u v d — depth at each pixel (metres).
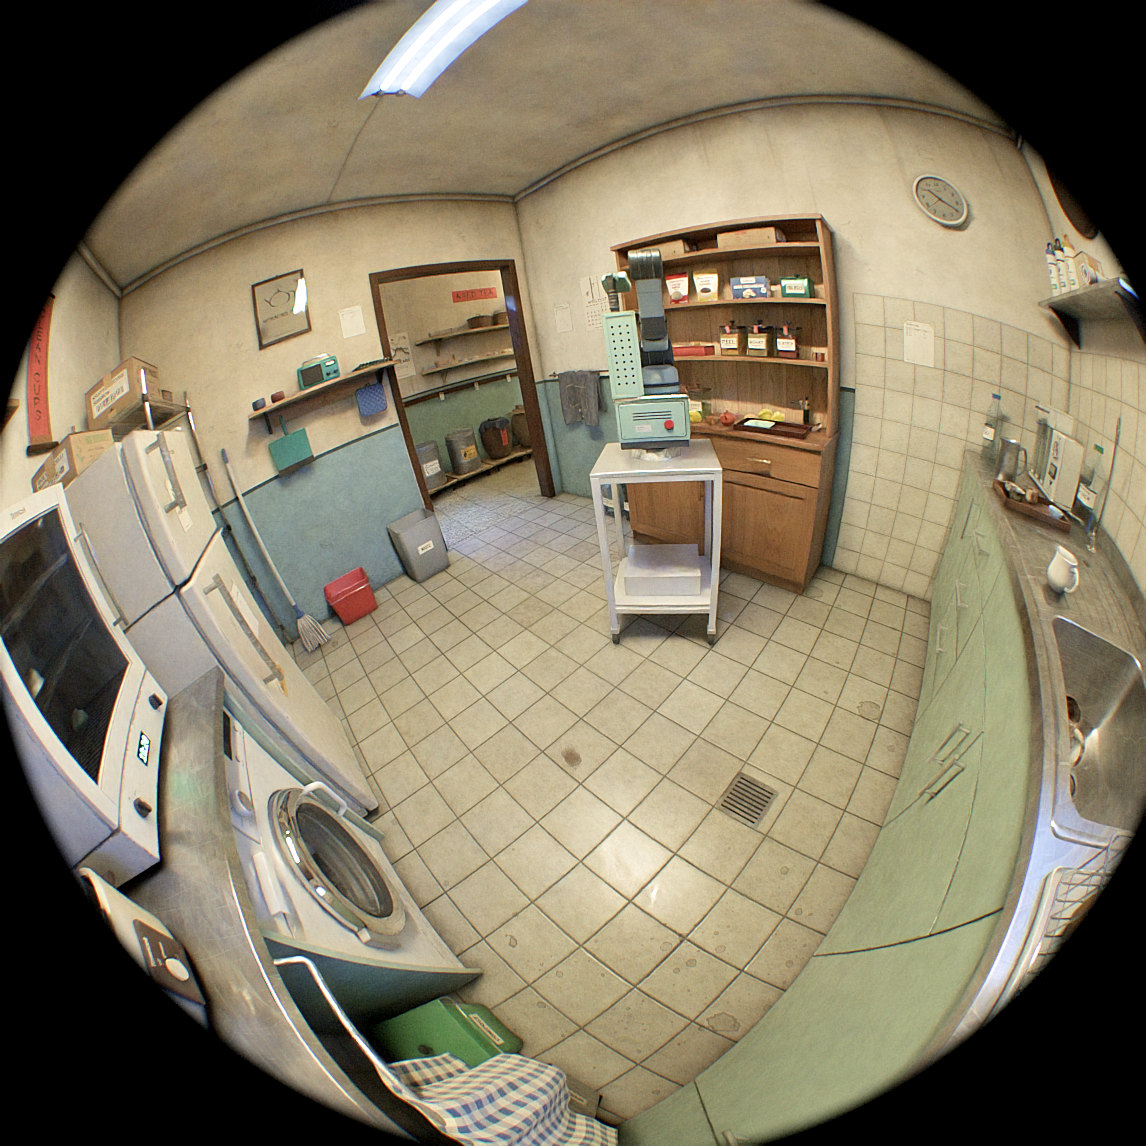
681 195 1.364
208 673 0.512
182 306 0.812
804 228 1.049
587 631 1.808
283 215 0.991
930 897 0.244
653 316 1.007
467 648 1.803
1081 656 0.254
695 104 0.819
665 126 1.062
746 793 1.010
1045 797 0.127
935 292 0.846
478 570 2.437
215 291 0.947
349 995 0.254
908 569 1.561
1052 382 0.563
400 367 3.425
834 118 0.535
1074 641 0.272
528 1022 0.438
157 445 0.394
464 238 1.941
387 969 0.320
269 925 0.198
